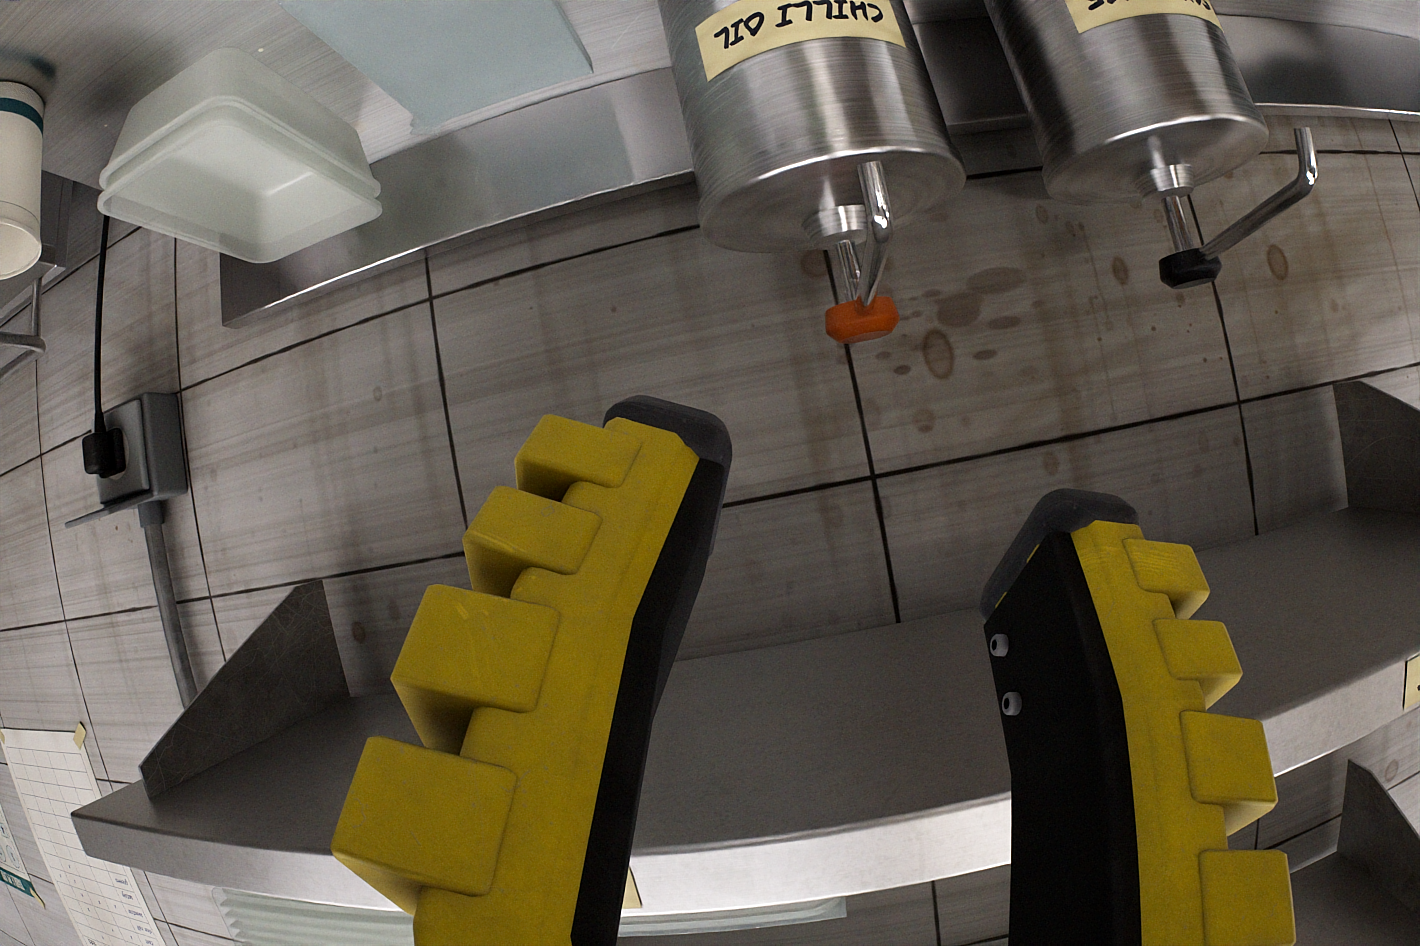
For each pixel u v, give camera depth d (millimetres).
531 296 515
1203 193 452
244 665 417
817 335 492
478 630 52
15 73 217
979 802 213
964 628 424
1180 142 297
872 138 293
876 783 246
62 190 465
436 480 527
